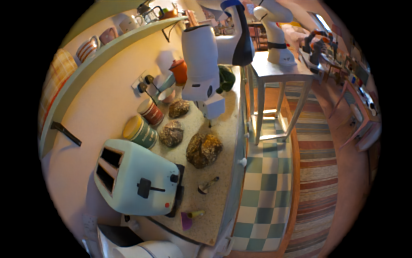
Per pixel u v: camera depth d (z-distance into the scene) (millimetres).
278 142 1095
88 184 197
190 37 170
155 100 577
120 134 393
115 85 340
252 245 577
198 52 194
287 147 1023
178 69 561
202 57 203
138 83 456
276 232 579
